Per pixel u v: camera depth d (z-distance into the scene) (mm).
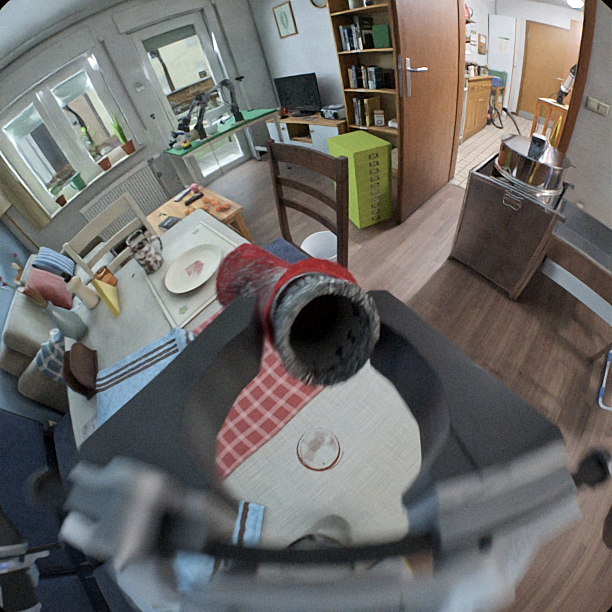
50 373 927
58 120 1306
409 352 77
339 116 1993
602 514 414
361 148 1309
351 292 79
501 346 1066
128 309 677
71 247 856
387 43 1180
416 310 1300
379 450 353
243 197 2422
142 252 675
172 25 1388
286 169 2619
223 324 89
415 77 947
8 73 608
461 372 63
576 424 721
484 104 2316
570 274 806
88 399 510
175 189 2606
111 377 536
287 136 2559
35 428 731
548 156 692
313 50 1771
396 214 1665
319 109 2187
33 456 616
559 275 880
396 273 1469
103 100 1504
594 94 532
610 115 527
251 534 302
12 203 1223
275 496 339
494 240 1079
